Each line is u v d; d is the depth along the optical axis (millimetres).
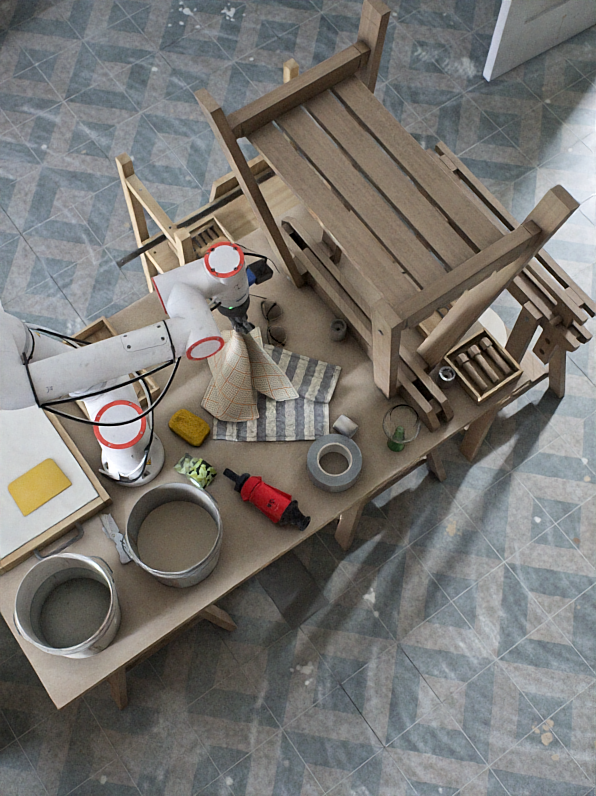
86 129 3771
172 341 1870
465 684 2969
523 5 3556
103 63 3897
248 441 2369
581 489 3213
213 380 2425
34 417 2342
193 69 3888
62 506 2256
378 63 2077
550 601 3069
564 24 3835
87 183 3674
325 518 2294
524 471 3236
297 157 1994
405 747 2898
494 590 3081
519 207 3642
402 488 3211
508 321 3455
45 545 2255
